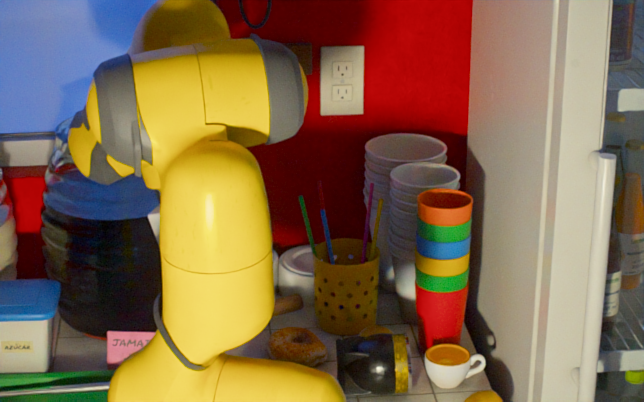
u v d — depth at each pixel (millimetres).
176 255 1324
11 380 1961
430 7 2223
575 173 1701
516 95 1903
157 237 1847
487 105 2094
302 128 2278
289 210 2329
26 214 2283
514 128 1923
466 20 2238
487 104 2093
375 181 2207
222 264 1315
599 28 1634
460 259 2006
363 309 2129
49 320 1977
